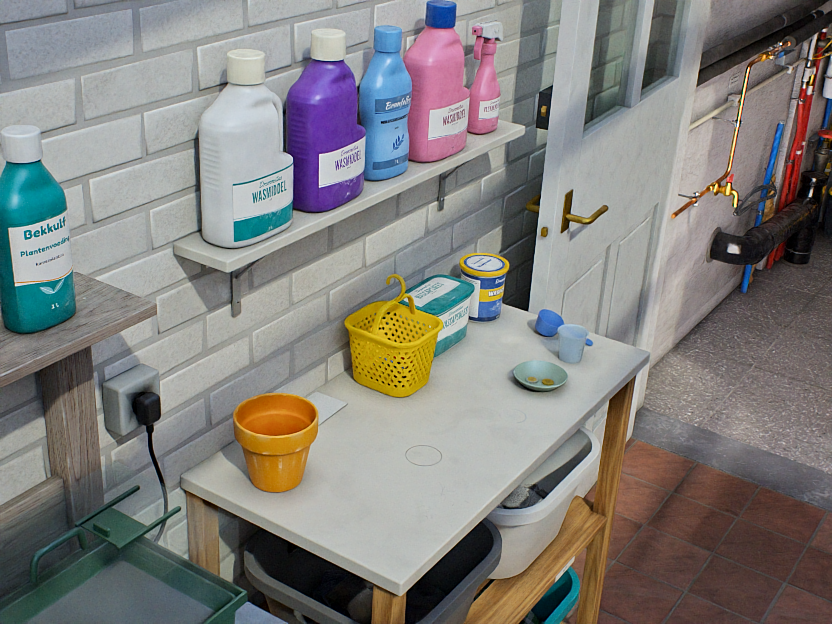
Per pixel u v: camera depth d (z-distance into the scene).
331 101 1.824
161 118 1.668
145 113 1.640
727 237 4.290
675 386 4.033
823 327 4.521
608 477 2.557
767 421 3.851
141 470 1.867
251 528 2.187
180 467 1.946
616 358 2.403
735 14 3.773
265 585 2.011
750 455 3.656
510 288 2.862
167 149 1.700
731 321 4.527
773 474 3.565
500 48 2.459
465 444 2.076
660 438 3.719
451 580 2.269
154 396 1.735
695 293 4.342
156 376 1.759
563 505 2.439
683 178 3.822
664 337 4.172
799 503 3.434
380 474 1.976
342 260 2.182
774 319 4.563
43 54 1.461
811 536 3.293
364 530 1.834
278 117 1.778
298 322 2.118
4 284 1.404
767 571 3.136
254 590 2.263
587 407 2.216
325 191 1.885
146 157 1.669
